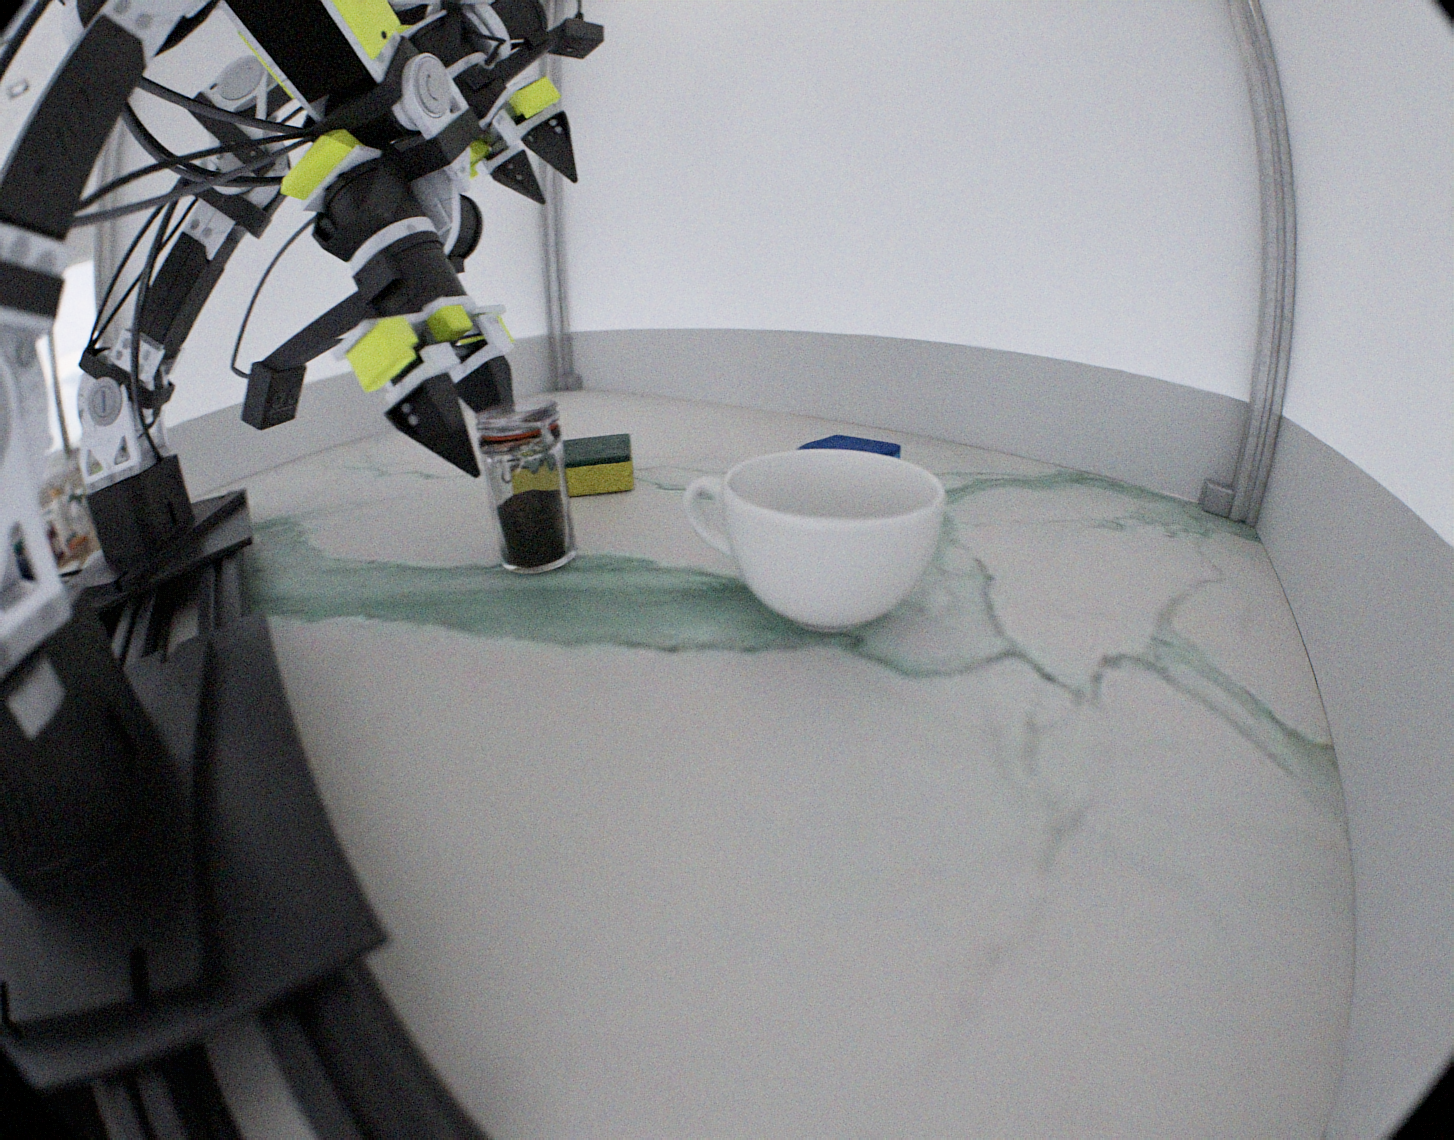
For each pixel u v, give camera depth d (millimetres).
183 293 227
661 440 591
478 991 100
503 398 324
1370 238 114
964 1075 78
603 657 241
